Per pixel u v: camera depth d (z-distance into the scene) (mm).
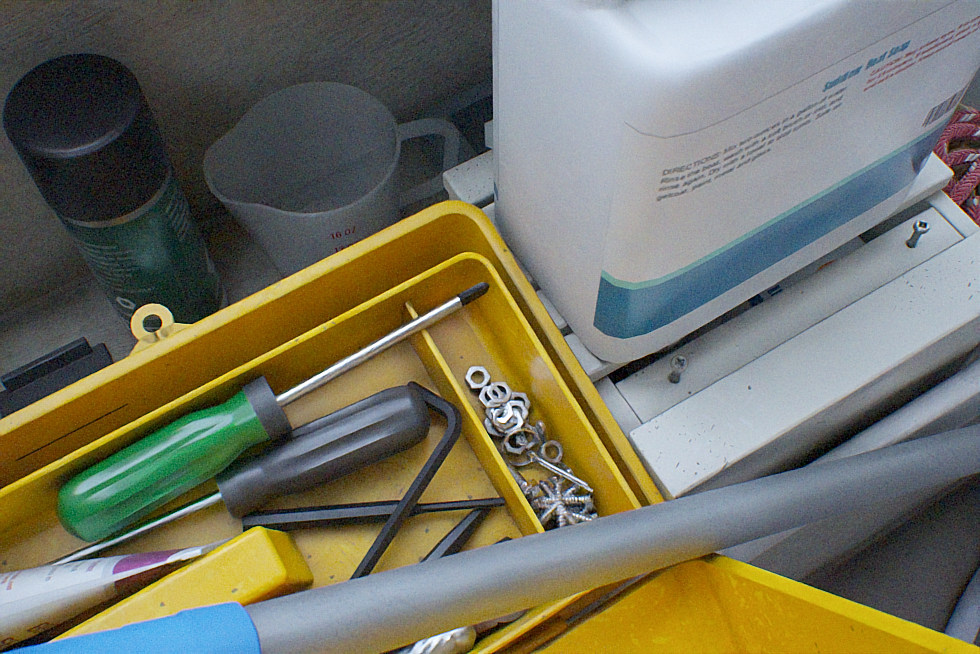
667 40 342
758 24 345
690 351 527
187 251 595
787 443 520
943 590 824
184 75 605
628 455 486
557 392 481
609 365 509
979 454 568
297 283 495
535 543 390
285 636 322
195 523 484
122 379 476
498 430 504
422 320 482
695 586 461
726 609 449
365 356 477
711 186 398
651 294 451
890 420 560
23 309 681
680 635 460
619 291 448
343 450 471
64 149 491
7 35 525
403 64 695
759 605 416
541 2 376
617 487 467
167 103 614
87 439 512
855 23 363
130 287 590
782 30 345
